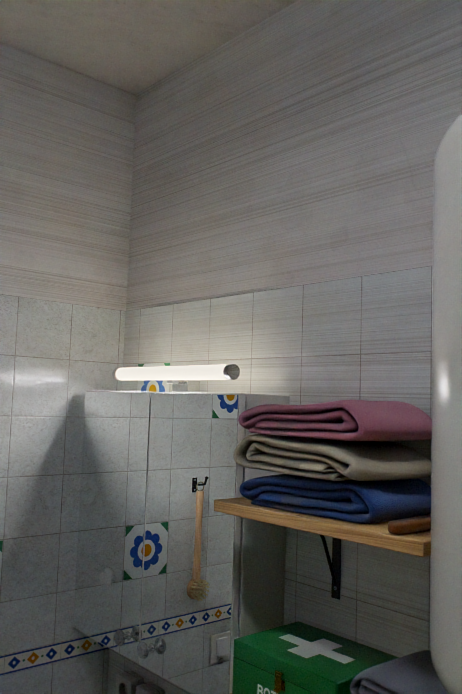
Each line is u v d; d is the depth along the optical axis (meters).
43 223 1.743
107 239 1.869
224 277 1.585
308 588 1.309
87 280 1.821
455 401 0.653
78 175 1.817
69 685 1.731
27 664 1.659
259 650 1.133
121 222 1.902
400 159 1.235
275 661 1.103
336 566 1.257
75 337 1.785
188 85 1.761
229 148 1.611
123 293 1.896
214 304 1.598
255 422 1.152
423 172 1.195
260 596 1.310
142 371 1.616
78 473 1.774
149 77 1.851
